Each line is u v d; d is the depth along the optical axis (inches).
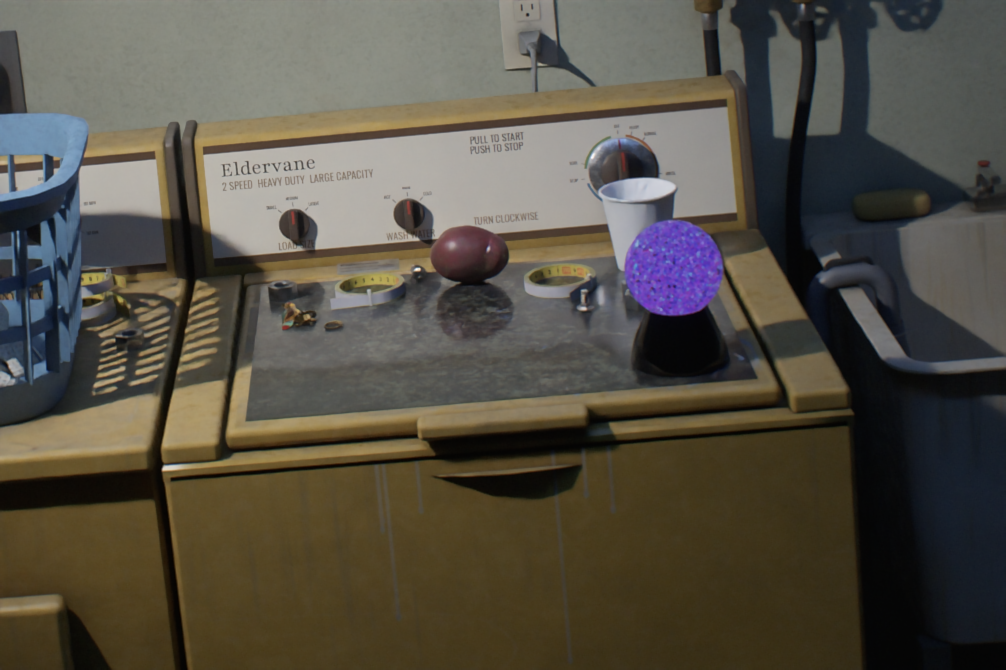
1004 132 121.22
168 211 115.06
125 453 94.25
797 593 94.08
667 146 113.33
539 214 113.89
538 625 94.90
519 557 94.30
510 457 93.38
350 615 95.19
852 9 120.19
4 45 122.51
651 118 113.32
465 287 108.72
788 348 97.03
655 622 94.64
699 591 94.26
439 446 93.47
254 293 111.27
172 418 96.76
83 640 96.63
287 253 114.77
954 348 119.56
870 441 111.78
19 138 107.60
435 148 114.06
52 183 95.60
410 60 121.85
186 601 95.39
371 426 94.13
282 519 94.42
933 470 101.64
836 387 92.41
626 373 95.93
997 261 118.69
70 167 97.72
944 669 103.97
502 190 113.95
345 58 121.99
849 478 92.91
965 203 120.78
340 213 114.51
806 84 118.75
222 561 94.94
